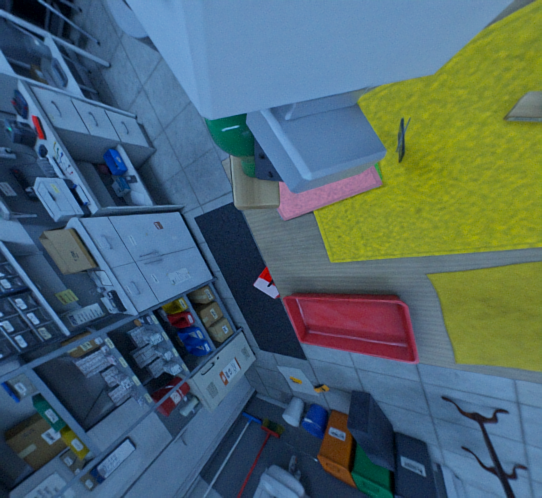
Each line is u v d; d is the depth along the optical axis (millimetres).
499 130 246
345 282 445
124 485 1477
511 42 217
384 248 371
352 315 468
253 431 2247
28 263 1337
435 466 1595
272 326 1988
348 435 1760
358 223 376
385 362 1474
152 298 1526
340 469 1563
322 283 478
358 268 416
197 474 1903
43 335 1216
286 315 1818
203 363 1792
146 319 1530
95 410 1441
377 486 1395
